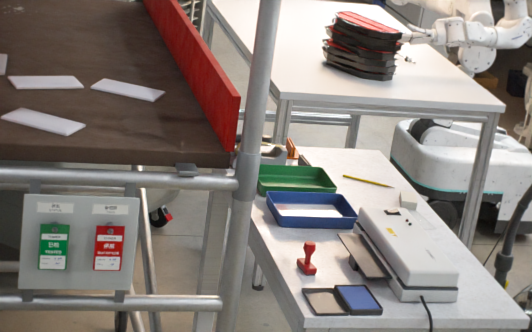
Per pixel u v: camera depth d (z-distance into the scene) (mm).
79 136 2253
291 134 6027
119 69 2714
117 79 2638
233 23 4823
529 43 8666
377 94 4116
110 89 2539
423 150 4881
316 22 5046
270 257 2565
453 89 4316
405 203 2920
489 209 5393
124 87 2559
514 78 7277
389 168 3197
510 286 4619
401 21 7129
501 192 4931
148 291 2969
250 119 2217
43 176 2165
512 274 4732
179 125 2395
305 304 2357
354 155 3259
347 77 4274
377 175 3131
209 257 3270
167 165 2258
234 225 2298
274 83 4074
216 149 2289
